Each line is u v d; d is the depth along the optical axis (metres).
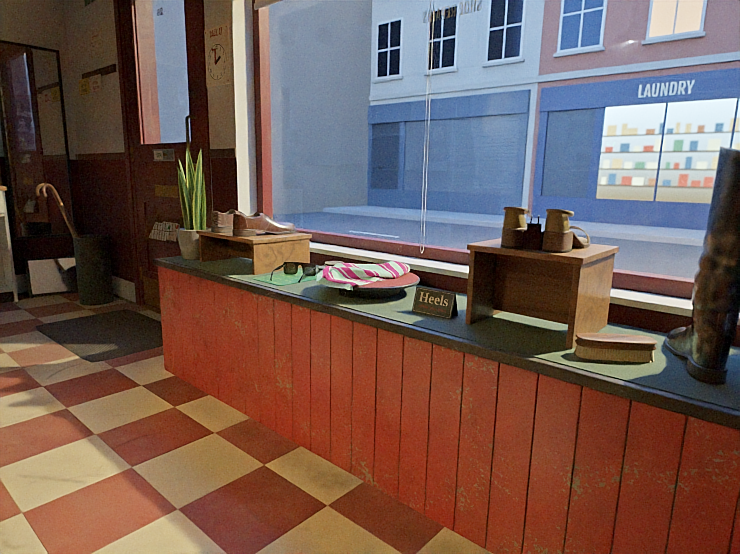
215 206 2.699
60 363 2.430
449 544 1.285
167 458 1.644
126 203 3.443
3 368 2.354
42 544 1.257
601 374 1.014
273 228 2.051
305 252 2.108
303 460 1.649
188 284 2.108
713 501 0.911
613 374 1.012
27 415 1.910
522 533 1.189
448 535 1.318
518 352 1.131
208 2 2.490
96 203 3.798
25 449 1.679
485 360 1.192
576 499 1.086
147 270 3.371
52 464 1.596
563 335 1.260
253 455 1.672
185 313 2.160
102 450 1.682
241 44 2.435
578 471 1.075
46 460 1.618
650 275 1.451
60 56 3.731
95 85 3.451
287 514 1.386
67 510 1.382
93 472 1.559
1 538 1.273
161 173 3.057
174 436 1.782
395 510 1.412
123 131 3.294
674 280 1.396
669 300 1.352
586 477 1.065
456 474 1.298
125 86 3.216
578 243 1.248
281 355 1.735
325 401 1.610
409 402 1.370
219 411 1.975
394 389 1.401
